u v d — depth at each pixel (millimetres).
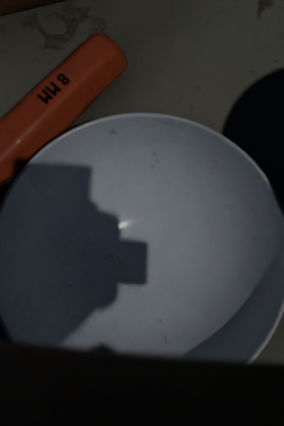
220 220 304
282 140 337
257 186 277
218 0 361
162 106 346
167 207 315
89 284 311
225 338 285
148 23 360
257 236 288
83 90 327
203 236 311
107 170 306
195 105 345
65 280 307
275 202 267
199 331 297
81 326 300
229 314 293
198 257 311
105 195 312
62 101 323
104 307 309
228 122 342
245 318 283
